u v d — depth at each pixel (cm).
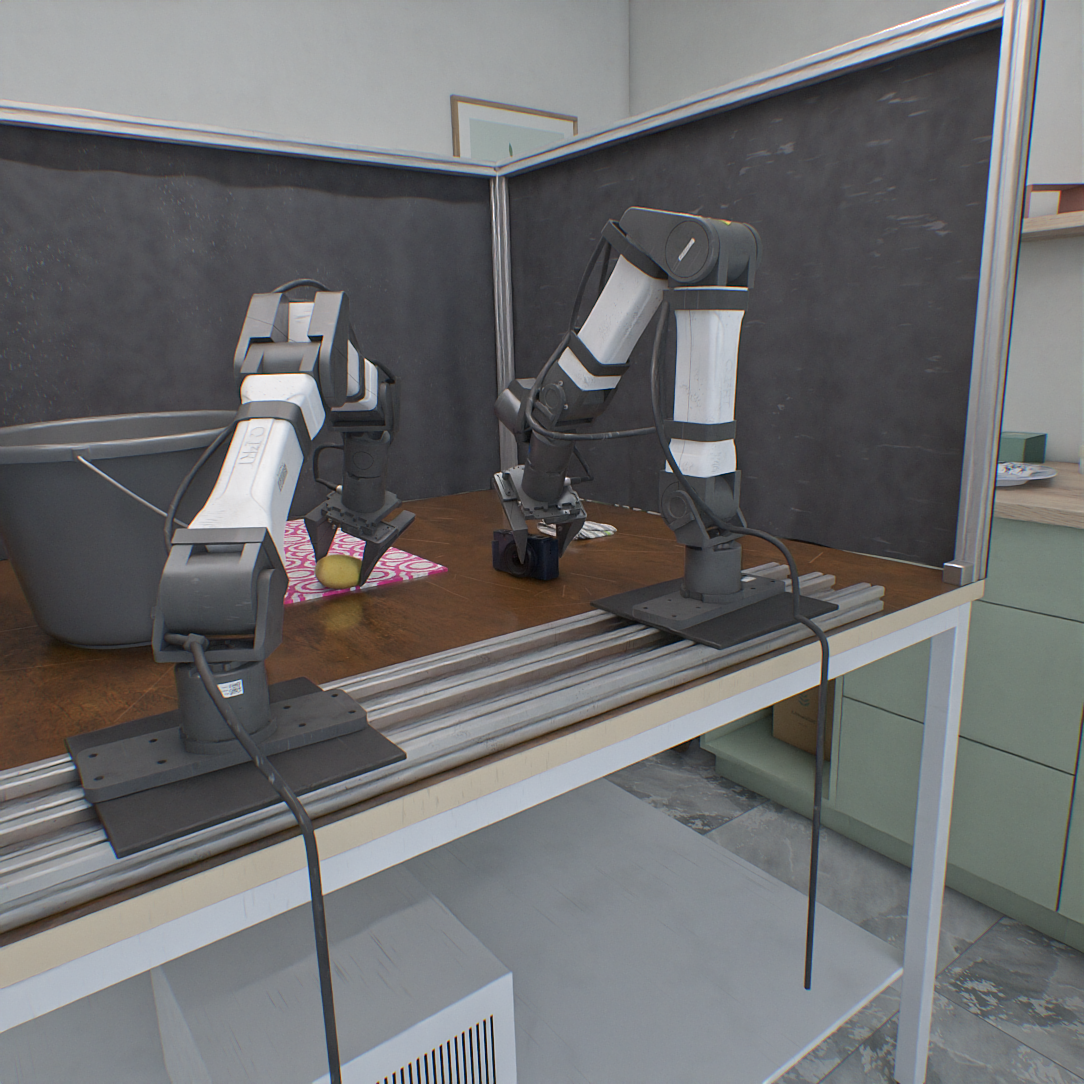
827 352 128.8
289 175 158.8
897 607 102.9
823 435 131.9
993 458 109.6
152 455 88.2
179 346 152.6
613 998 125.2
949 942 167.2
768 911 143.3
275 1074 87.7
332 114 229.2
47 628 95.6
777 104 128.4
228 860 55.2
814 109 124.0
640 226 87.0
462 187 181.1
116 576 91.1
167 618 60.3
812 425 133.5
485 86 255.8
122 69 197.7
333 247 166.4
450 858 160.8
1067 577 148.5
